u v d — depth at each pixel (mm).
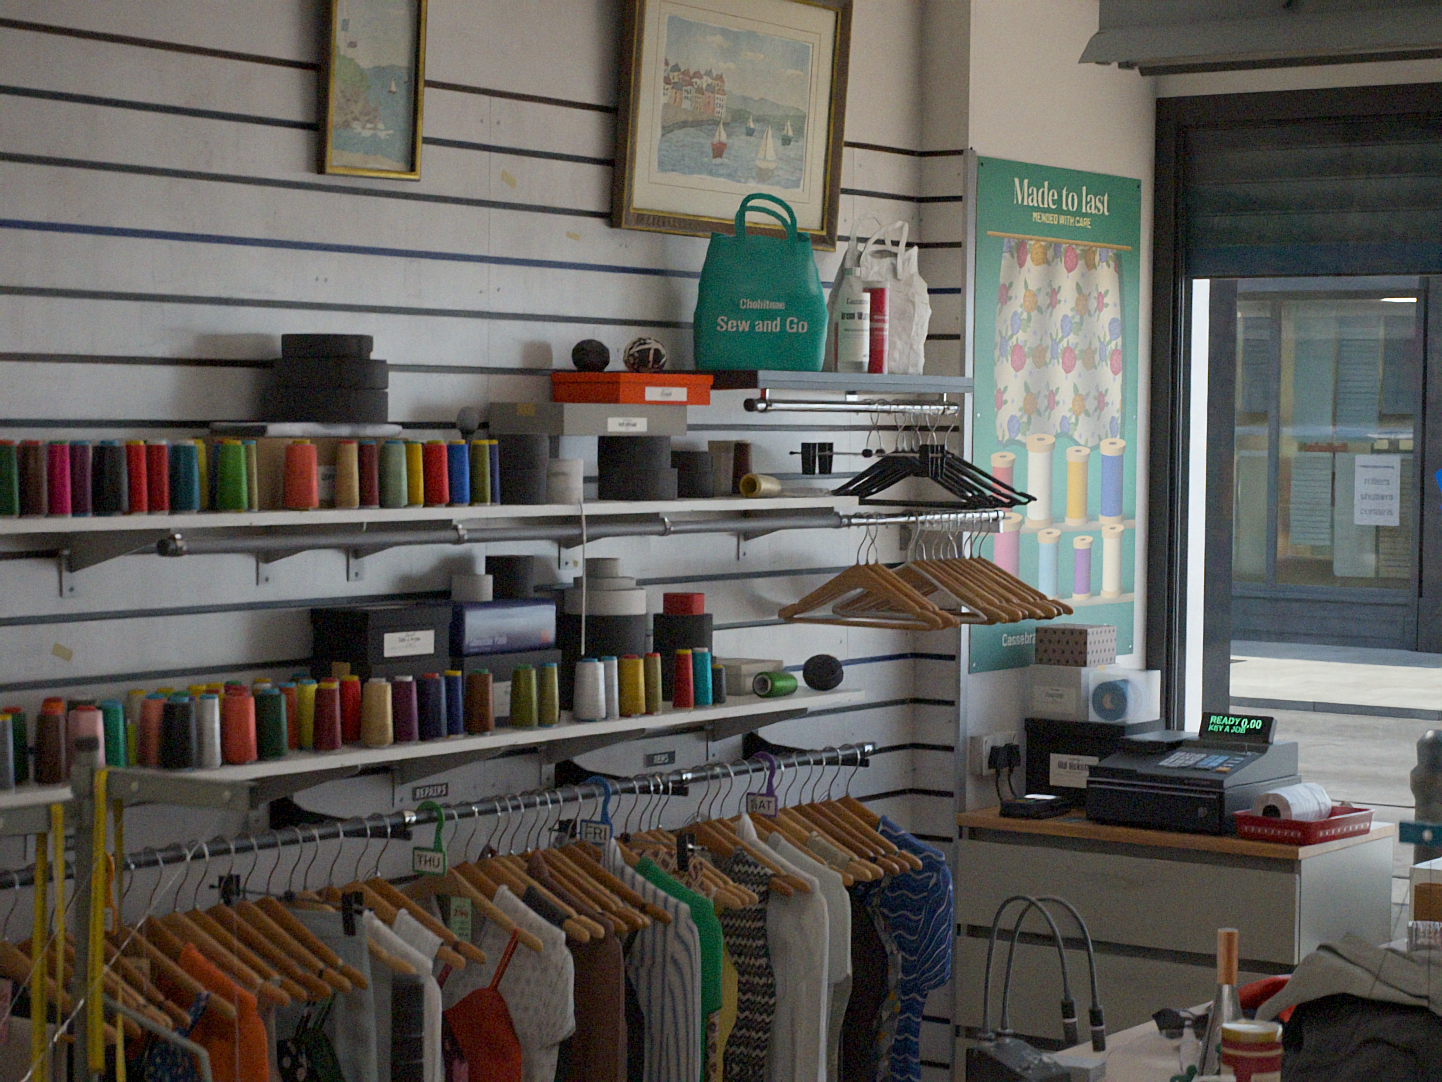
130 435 4830
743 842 5635
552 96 5663
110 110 4773
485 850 5238
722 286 5936
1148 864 6392
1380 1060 4443
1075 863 6492
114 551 4676
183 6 4893
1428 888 6413
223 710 4745
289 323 5115
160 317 4875
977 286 6685
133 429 4835
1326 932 6323
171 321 4895
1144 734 6683
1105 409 7178
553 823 5737
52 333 4692
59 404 4708
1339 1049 4540
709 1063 5362
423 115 5372
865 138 6531
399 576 5361
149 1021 3234
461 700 5175
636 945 5305
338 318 5212
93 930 3256
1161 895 6376
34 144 4650
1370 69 7018
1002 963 6602
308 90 5134
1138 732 6772
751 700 5916
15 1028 4267
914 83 6683
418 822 4993
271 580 5095
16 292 4650
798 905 5598
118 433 4809
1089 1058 4831
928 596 6731
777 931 5626
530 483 5299
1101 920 6460
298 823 5110
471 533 5146
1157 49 4402
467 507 5149
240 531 5037
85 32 4746
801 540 6382
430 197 5417
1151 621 7380
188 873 4966
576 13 5713
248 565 5055
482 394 5528
